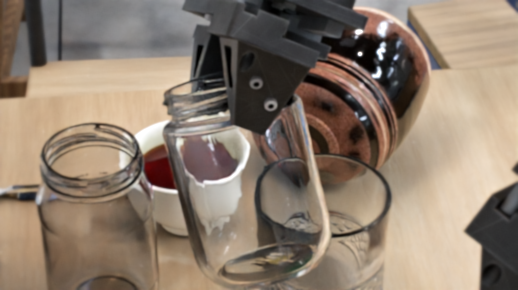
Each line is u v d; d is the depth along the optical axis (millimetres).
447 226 937
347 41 930
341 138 910
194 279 894
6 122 1040
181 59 1645
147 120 1041
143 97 1067
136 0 2667
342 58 918
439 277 894
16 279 895
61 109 1054
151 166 925
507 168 990
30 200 961
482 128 1031
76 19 2610
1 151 1010
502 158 1000
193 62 715
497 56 1403
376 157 918
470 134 1024
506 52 1409
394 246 920
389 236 928
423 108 1053
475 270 900
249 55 609
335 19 625
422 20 1462
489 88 1075
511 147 1011
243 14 593
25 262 908
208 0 635
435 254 913
